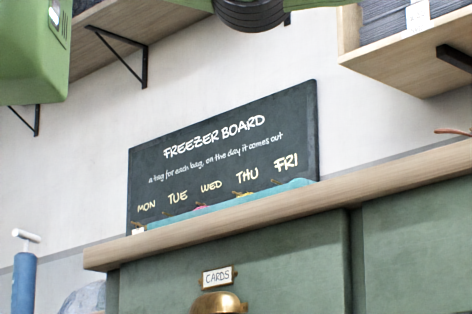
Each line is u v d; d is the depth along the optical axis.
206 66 2.672
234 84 2.573
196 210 1.512
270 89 2.470
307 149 2.310
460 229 1.058
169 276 1.391
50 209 3.085
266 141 2.416
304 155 2.313
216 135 2.557
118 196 2.839
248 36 2.573
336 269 1.172
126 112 2.897
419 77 1.987
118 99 2.941
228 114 2.540
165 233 1.393
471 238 1.046
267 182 2.384
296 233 1.232
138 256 1.435
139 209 2.727
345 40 1.933
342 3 1.045
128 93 2.910
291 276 1.222
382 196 1.145
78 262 2.915
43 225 3.095
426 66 1.935
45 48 1.187
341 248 1.174
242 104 2.534
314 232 1.210
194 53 2.722
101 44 2.874
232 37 2.619
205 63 2.678
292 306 1.211
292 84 2.416
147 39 2.844
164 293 1.391
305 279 1.205
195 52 2.720
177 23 2.747
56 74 1.225
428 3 1.805
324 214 1.204
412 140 2.113
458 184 1.072
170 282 1.387
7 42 1.155
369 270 1.136
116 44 2.874
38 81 1.189
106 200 2.877
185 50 2.755
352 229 1.190
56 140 3.144
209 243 1.345
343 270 1.167
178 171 2.638
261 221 1.260
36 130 3.237
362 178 1.153
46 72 1.187
